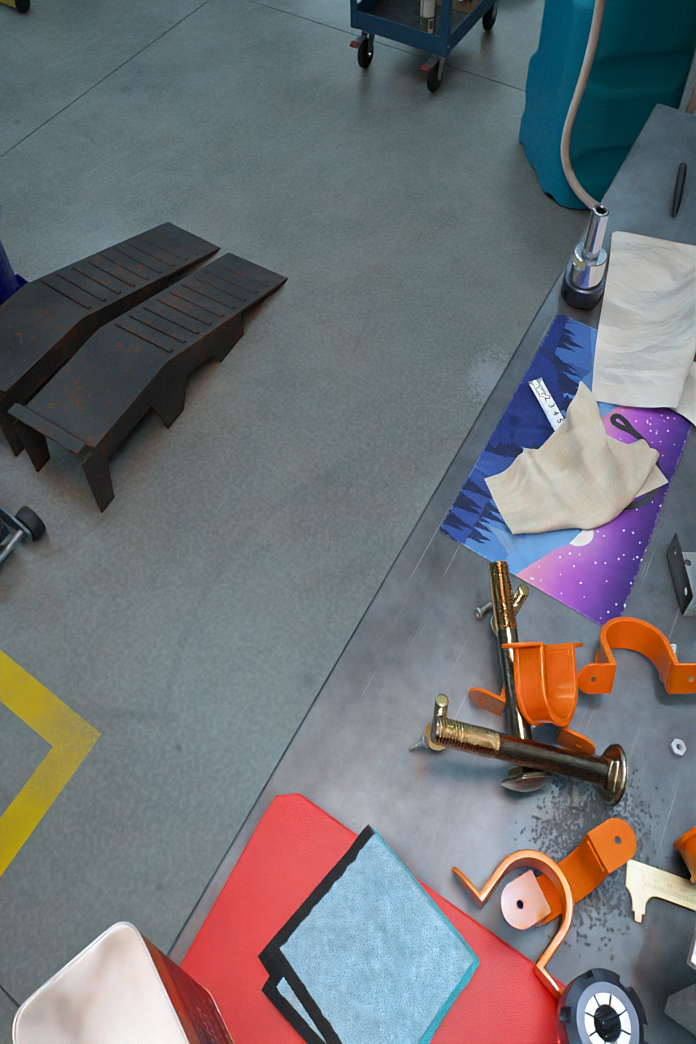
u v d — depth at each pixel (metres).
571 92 2.238
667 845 0.567
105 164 2.674
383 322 2.209
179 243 2.373
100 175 2.639
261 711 1.588
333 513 1.853
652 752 0.605
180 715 1.587
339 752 0.610
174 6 3.323
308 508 1.862
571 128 2.263
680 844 0.534
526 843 0.570
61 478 1.927
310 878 0.557
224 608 1.720
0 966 1.342
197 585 1.753
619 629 0.642
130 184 2.605
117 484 1.913
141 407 1.866
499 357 2.125
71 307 2.019
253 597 1.733
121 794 1.501
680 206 0.985
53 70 3.043
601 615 0.670
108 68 3.041
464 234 2.421
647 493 0.739
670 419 0.788
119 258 2.253
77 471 1.938
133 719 1.584
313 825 0.577
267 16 3.253
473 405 2.031
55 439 1.729
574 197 2.444
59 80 2.999
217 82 2.962
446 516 0.729
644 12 2.040
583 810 0.581
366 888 0.536
